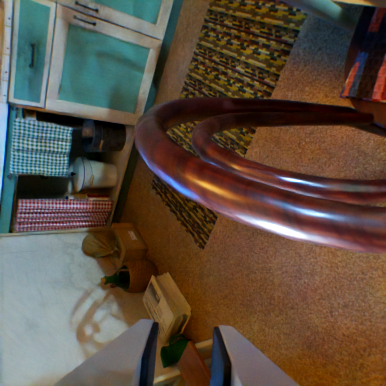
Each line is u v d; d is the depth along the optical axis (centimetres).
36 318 171.1
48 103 176.3
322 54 115.0
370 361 100.6
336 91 110.4
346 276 106.4
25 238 217.8
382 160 98.3
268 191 22.6
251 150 141.3
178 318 171.6
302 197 22.4
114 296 199.8
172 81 195.1
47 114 233.3
